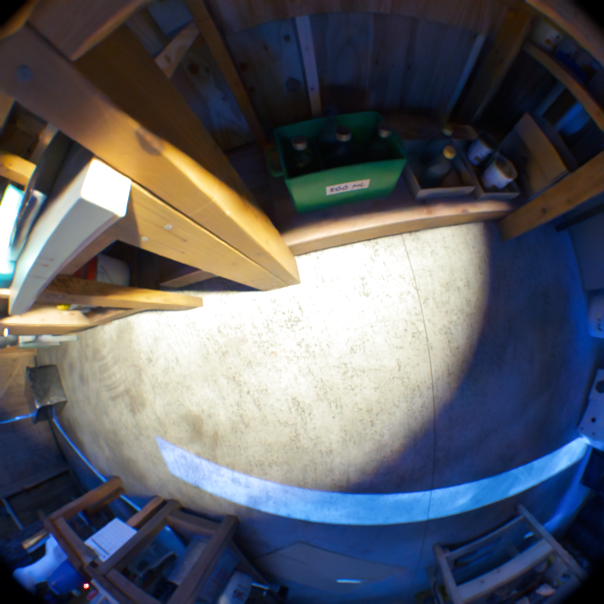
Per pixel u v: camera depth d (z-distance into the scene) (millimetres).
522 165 387
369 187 463
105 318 659
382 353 632
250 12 169
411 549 459
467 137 497
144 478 731
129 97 54
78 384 885
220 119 589
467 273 606
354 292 665
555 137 226
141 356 778
